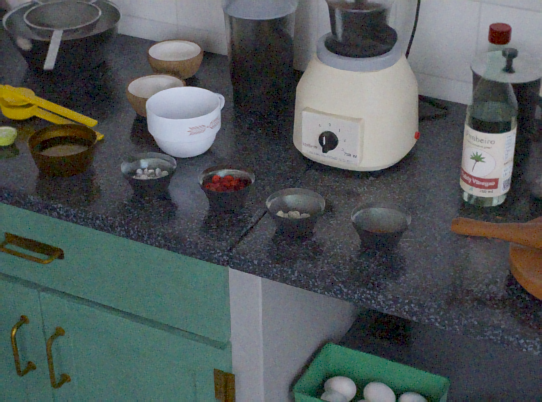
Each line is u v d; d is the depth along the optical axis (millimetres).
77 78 2141
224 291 1723
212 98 1896
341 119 1767
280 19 1934
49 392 2024
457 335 2106
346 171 1836
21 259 1900
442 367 2029
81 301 1882
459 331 1519
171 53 2159
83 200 1767
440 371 2020
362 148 1788
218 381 1805
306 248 1649
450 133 1943
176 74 2098
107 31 2116
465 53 1995
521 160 1861
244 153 1890
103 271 1822
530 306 1526
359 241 1663
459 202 1752
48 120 1970
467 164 1709
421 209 1736
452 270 1598
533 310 1518
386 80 1768
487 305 1528
